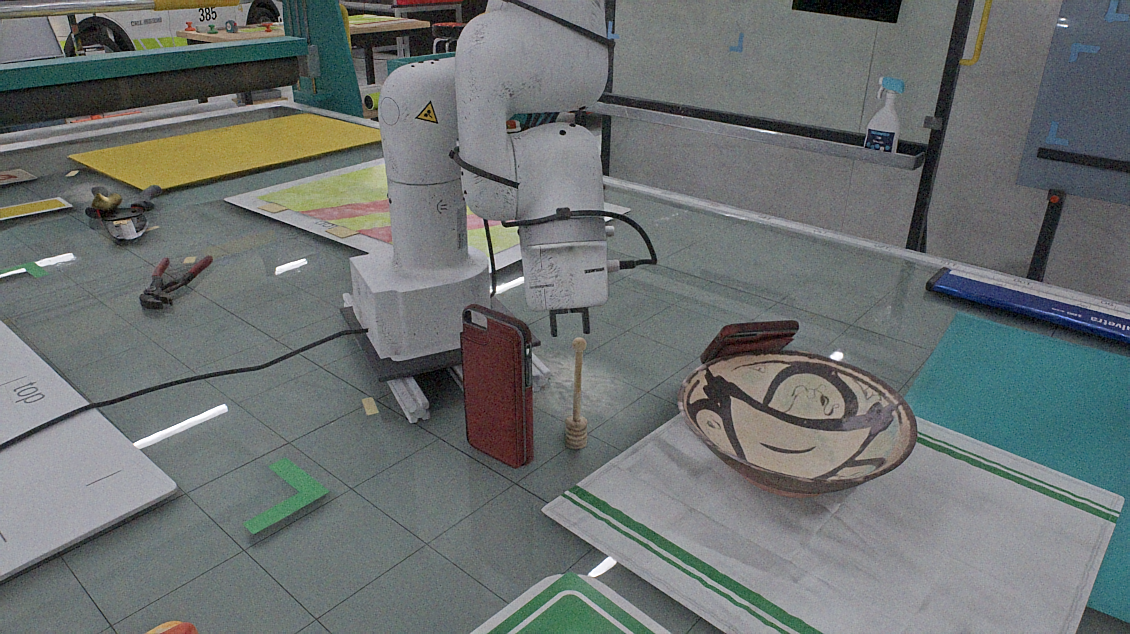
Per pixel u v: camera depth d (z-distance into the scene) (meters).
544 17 0.578
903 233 3.021
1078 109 2.143
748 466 0.568
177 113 2.059
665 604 0.539
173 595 0.540
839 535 0.587
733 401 0.702
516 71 0.587
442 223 0.762
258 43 1.910
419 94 0.705
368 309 0.781
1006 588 0.538
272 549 0.583
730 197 3.494
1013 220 2.738
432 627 0.519
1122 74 2.045
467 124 0.609
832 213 3.193
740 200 3.465
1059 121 2.187
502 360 0.614
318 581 0.555
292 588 0.548
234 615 0.525
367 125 1.901
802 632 0.503
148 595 0.539
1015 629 0.505
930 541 0.581
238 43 1.904
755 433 0.683
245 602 0.536
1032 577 0.547
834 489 0.572
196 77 1.830
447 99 0.720
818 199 3.214
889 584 0.542
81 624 0.514
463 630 0.517
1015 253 2.770
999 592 0.534
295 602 0.536
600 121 6.225
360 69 8.713
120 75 1.690
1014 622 0.510
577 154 0.635
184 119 1.960
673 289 1.034
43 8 1.478
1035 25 2.496
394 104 0.707
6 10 1.433
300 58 2.058
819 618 0.514
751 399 0.709
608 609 0.507
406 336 0.770
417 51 5.066
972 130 2.731
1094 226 2.573
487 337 0.621
